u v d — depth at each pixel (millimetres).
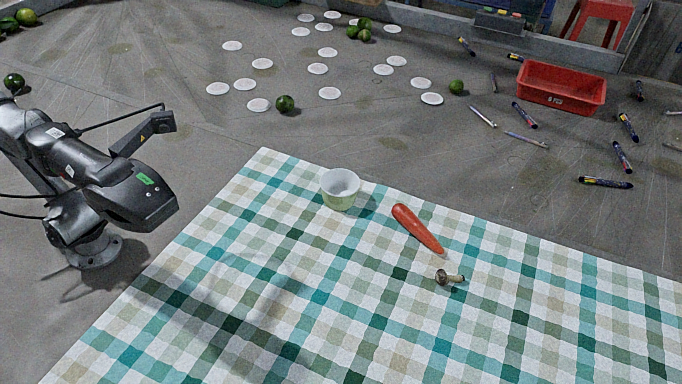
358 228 1039
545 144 1304
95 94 1384
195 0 1919
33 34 1638
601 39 3504
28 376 771
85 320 851
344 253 985
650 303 933
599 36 3541
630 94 1543
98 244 924
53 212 856
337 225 1046
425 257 993
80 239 882
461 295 926
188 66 1529
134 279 920
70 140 722
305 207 1083
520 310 909
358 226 1043
